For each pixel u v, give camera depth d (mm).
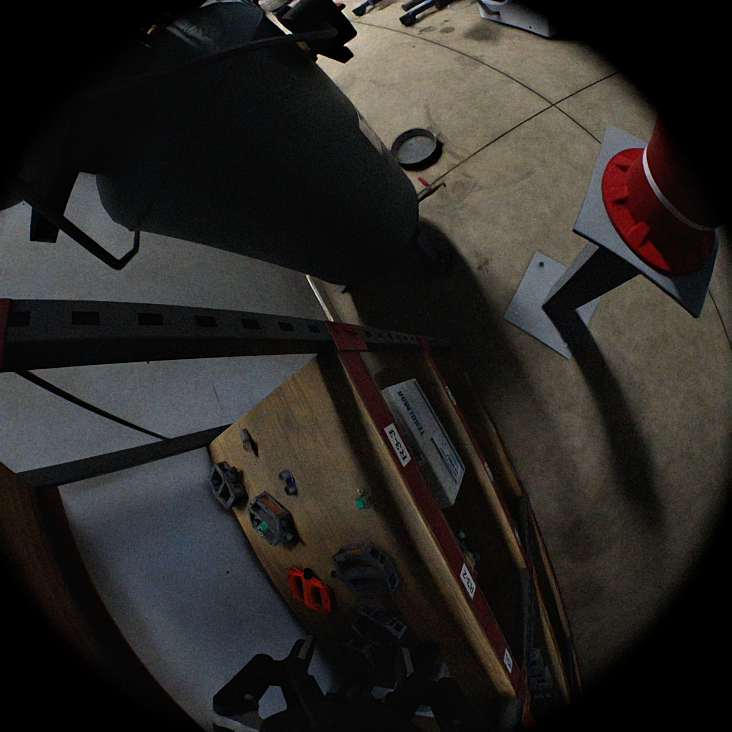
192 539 456
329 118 402
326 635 433
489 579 882
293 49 266
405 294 1350
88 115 166
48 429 309
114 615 233
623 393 809
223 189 388
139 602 287
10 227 280
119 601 259
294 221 561
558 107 726
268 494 451
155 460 461
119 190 290
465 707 59
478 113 977
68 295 434
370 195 631
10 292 285
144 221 379
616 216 211
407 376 738
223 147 313
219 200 408
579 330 906
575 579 879
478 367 1186
